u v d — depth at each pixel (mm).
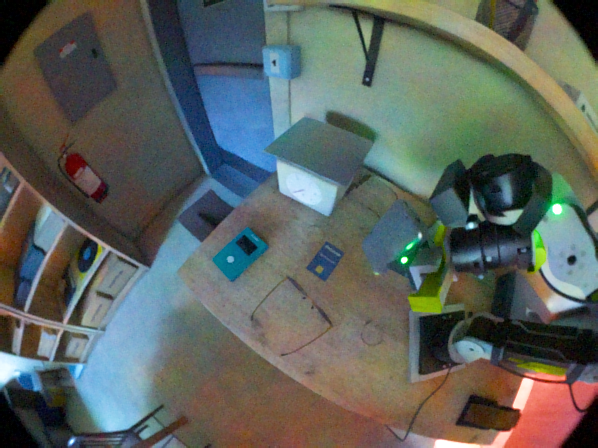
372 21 235
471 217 159
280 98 573
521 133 194
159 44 574
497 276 408
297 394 914
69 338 615
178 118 1178
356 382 315
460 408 237
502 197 103
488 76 175
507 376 241
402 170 523
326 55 371
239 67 661
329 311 391
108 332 961
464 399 248
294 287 416
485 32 55
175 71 801
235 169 1706
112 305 996
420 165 467
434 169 444
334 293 410
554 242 62
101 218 983
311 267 436
